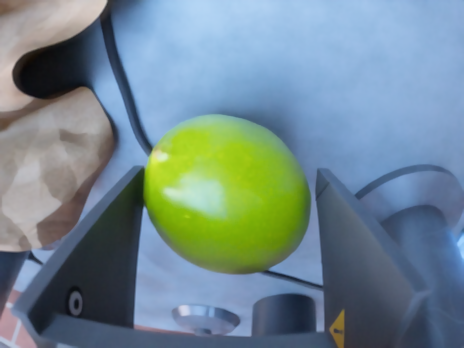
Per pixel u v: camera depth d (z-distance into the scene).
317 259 0.194
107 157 0.133
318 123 0.125
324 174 0.101
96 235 0.065
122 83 0.113
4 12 0.074
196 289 0.236
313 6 0.090
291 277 0.209
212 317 0.255
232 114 0.125
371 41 0.096
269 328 0.210
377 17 0.088
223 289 0.232
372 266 0.060
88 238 0.060
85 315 0.054
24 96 0.069
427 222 0.127
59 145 0.112
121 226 0.083
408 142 0.126
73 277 0.051
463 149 0.123
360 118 0.121
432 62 0.096
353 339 0.064
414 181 0.132
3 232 0.104
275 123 0.127
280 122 0.126
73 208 0.132
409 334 0.096
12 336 0.314
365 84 0.109
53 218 0.122
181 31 0.101
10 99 0.070
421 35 0.089
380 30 0.092
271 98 0.119
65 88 0.118
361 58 0.102
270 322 0.213
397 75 0.104
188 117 0.128
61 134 0.117
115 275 0.075
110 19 0.096
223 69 0.111
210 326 0.263
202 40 0.103
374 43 0.096
